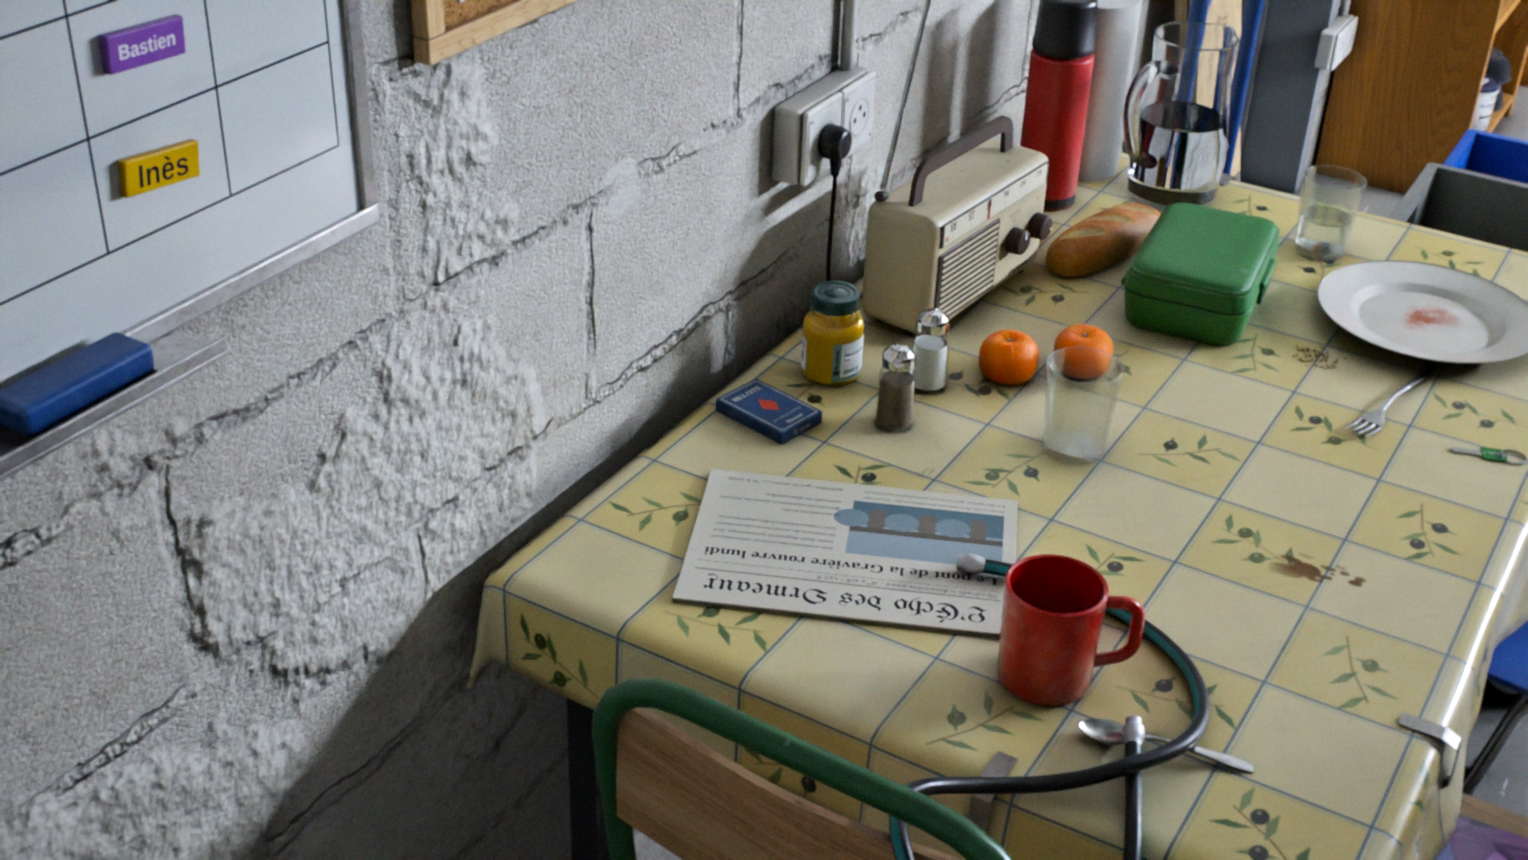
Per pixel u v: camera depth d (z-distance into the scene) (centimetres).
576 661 154.9
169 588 127.6
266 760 143.3
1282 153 410.3
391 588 151.1
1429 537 166.3
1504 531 167.5
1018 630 141.3
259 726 141.2
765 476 170.4
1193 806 135.0
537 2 141.5
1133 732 138.4
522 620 156.5
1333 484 173.3
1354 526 167.3
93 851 128.9
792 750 124.5
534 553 159.5
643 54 160.3
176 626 129.4
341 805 154.2
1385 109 408.4
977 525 164.7
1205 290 192.9
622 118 160.4
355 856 158.5
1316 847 131.8
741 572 157.3
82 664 122.4
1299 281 210.1
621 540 161.6
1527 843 172.7
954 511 166.5
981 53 228.2
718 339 189.1
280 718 143.2
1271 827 133.4
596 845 173.3
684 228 175.9
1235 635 152.8
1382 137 411.6
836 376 184.7
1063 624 139.1
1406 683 148.2
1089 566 144.3
